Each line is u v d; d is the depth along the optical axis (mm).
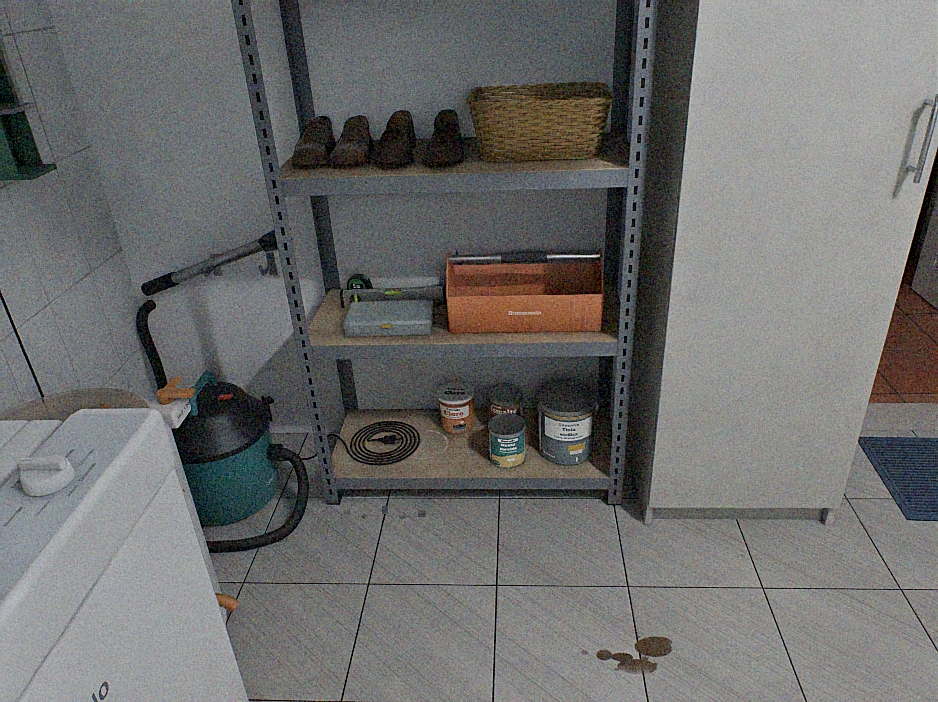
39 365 1762
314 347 1847
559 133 1621
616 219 2002
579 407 1987
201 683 965
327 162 1712
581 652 1631
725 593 1759
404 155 1666
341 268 2127
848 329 1628
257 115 1561
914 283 3152
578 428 2001
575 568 1851
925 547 1860
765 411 1748
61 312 1848
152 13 1808
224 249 2117
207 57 1853
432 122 1903
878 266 1550
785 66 1364
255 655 1663
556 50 1800
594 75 1824
